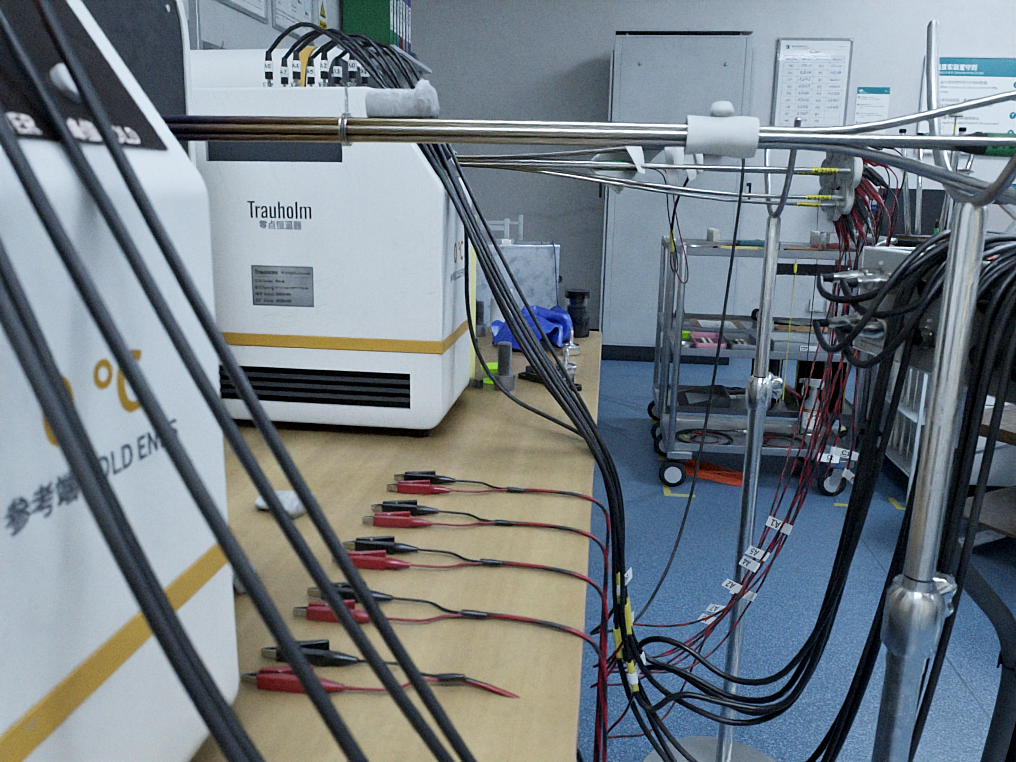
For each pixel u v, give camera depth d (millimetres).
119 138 291
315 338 867
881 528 2592
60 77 272
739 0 5184
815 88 5224
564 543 629
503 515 681
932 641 565
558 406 1029
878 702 1690
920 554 561
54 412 202
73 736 264
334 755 387
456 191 850
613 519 862
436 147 849
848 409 3465
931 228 5106
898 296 726
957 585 626
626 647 879
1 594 229
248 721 410
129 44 633
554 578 572
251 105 823
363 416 881
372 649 274
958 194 529
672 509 2726
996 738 942
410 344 855
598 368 1255
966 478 622
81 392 262
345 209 834
